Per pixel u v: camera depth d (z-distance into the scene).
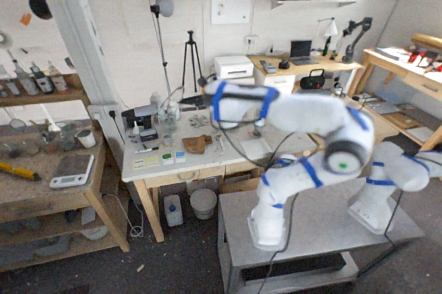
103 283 1.548
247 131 1.480
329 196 1.214
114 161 1.734
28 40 2.345
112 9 2.349
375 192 1.014
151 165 1.220
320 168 0.675
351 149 0.518
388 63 2.653
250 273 1.385
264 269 1.405
